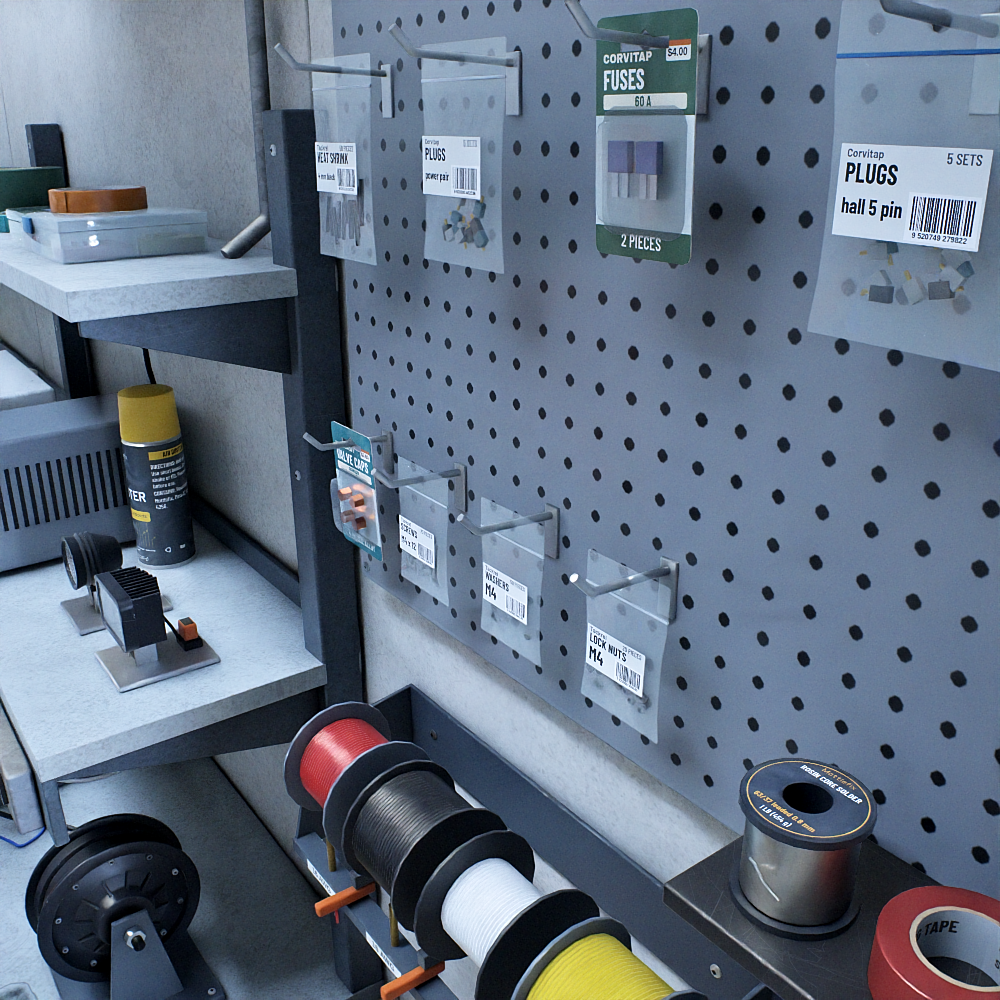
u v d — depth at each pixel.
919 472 0.399
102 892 0.994
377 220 0.701
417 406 0.712
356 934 1.033
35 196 1.182
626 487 0.548
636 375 0.522
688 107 0.408
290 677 0.888
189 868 1.050
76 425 1.089
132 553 1.140
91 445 1.093
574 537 0.596
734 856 0.450
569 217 0.537
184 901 1.068
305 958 1.106
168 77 1.026
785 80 0.408
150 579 0.884
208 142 0.975
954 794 0.417
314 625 0.902
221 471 1.152
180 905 1.066
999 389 0.364
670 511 0.523
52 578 1.076
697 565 0.516
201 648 0.921
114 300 0.700
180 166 1.051
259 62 0.802
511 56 0.541
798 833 0.388
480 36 0.563
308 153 0.755
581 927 0.569
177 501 1.085
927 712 0.420
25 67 1.513
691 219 0.423
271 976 1.081
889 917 0.381
